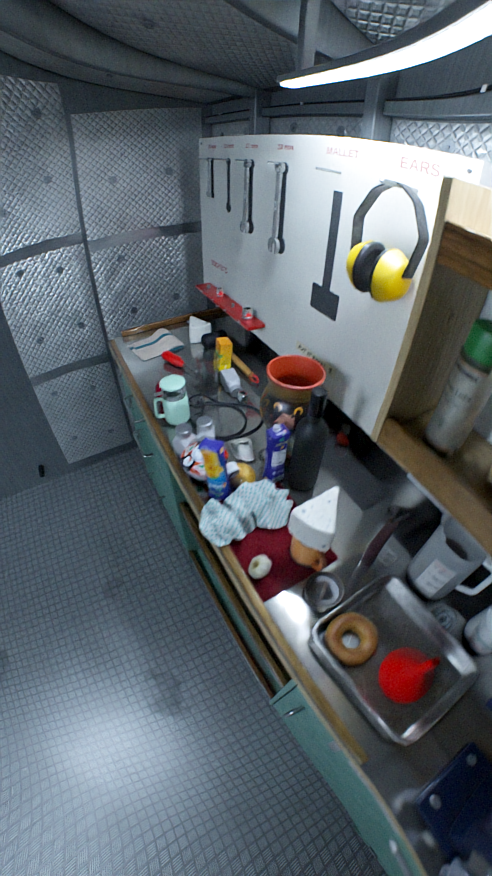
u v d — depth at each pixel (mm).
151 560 1669
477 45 409
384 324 668
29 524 1765
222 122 1095
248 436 995
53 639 1353
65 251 1261
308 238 756
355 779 574
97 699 1192
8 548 1649
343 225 648
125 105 954
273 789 969
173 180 1276
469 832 324
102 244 1327
